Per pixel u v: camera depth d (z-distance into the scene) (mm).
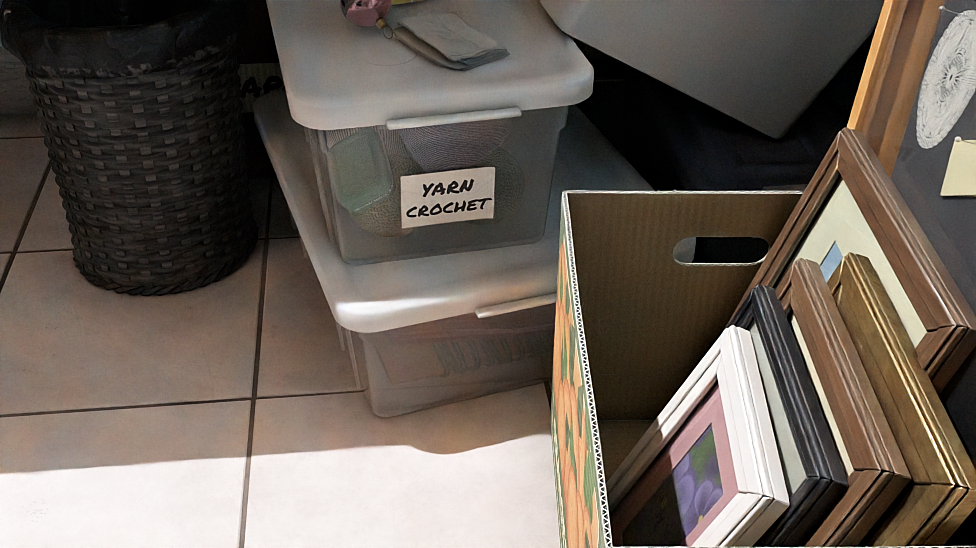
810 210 989
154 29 1164
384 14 1094
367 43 1099
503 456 1134
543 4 1135
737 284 1075
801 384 820
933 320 774
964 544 870
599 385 1144
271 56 1478
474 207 1107
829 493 747
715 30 1123
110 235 1305
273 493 1089
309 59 1065
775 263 1027
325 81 1029
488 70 1051
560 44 1089
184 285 1350
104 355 1259
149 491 1090
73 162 1263
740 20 1122
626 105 1474
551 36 1104
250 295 1354
